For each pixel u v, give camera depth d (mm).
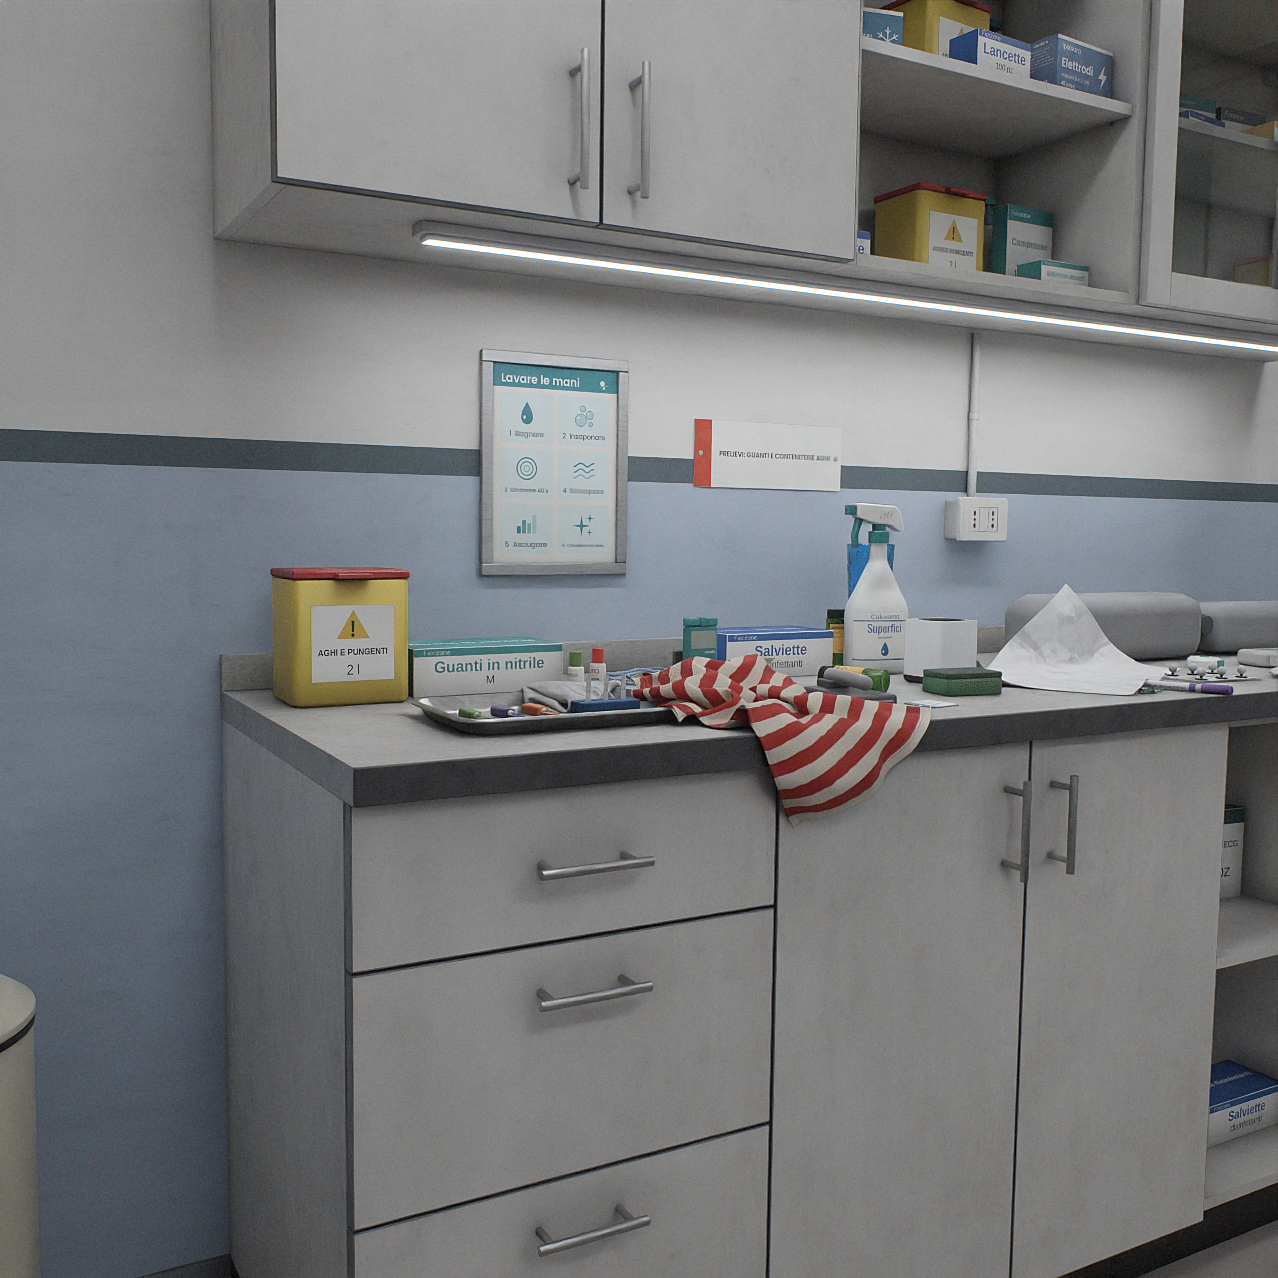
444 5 1450
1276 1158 2057
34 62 1553
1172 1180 1854
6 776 1600
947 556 2340
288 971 1431
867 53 1794
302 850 1359
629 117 1576
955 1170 1635
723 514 2093
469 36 1468
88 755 1646
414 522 1835
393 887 1231
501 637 1850
